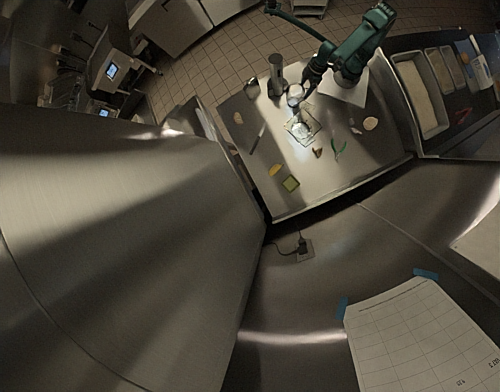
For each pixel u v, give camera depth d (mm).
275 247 572
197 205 302
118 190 135
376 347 94
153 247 159
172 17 575
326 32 854
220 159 540
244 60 1145
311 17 803
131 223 141
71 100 716
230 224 404
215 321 181
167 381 58
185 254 210
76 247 63
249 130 656
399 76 332
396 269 190
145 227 160
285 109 594
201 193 335
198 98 567
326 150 616
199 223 282
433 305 83
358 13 630
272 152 669
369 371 70
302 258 413
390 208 364
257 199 1398
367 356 90
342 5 632
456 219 144
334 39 870
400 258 203
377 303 158
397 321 107
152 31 603
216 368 116
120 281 94
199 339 134
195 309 164
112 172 131
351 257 306
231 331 193
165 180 235
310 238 503
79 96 748
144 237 152
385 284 181
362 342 114
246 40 1047
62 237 52
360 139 562
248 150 687
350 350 114
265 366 141
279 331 209
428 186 297
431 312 78
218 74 1240
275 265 453
